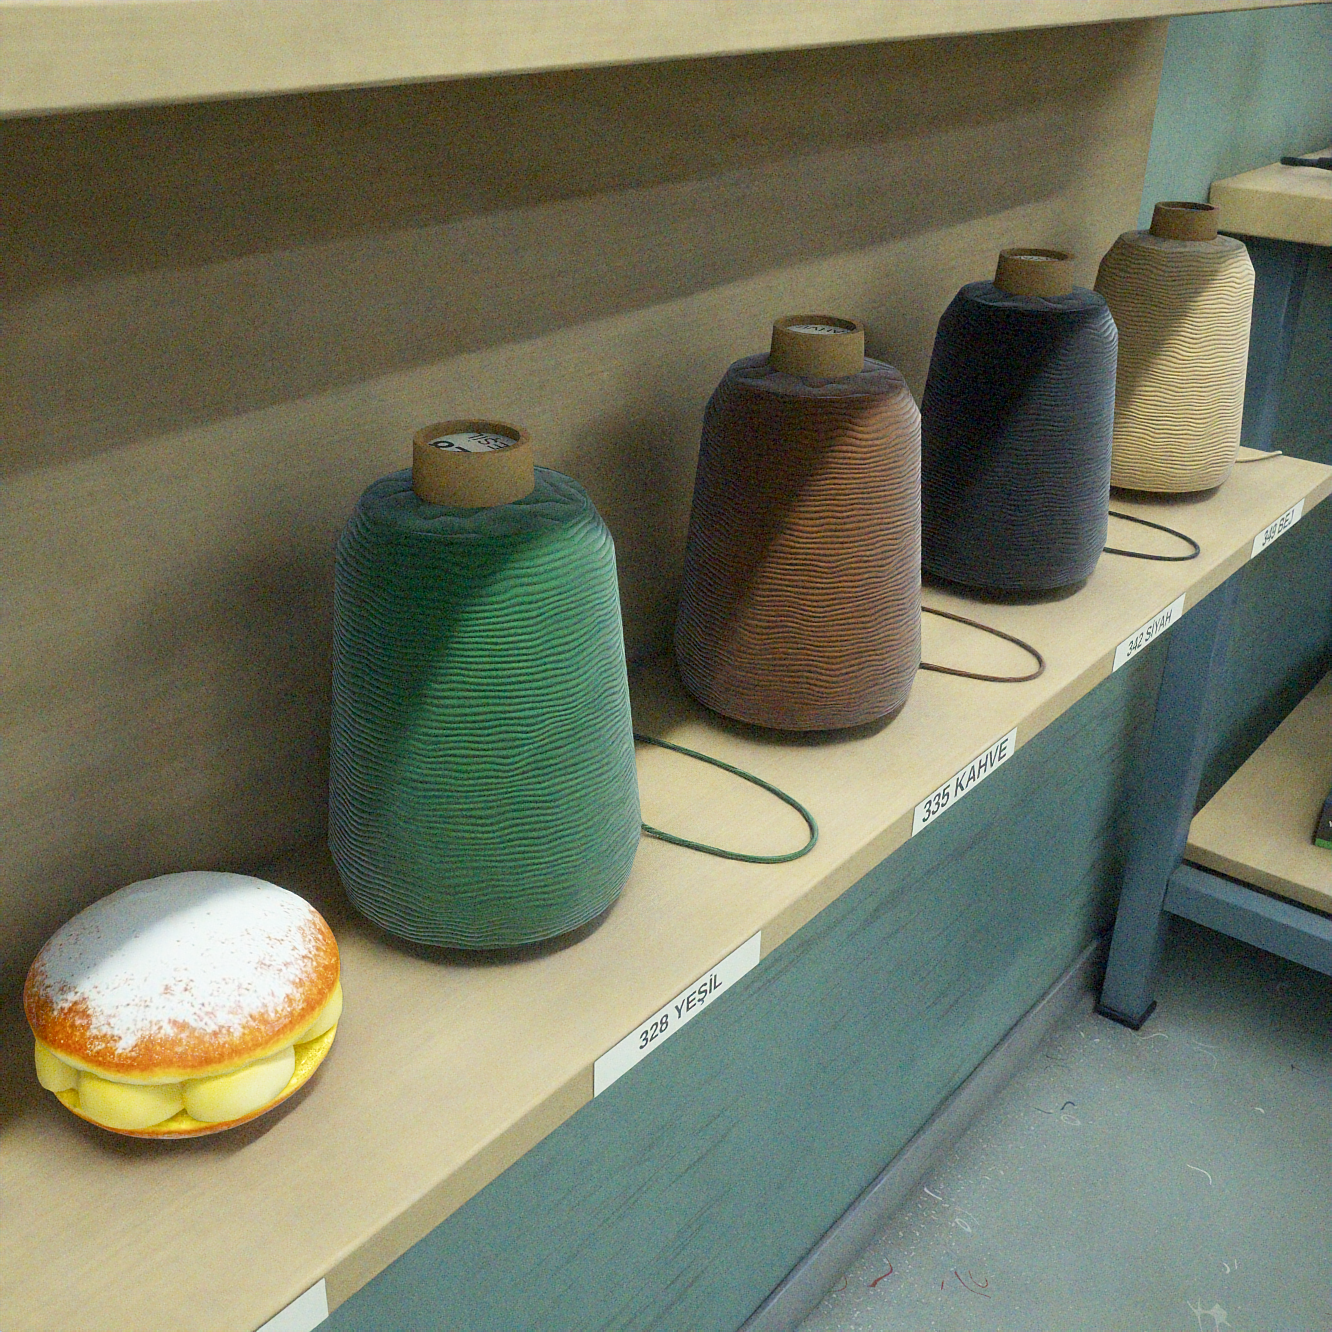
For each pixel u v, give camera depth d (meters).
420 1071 0.514
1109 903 1.711
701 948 0.579
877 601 0.691
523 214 0.630
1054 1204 1.440
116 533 0.521
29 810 0.527
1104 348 0.824
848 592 0.683
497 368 0.645
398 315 0.592
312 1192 0.465
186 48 0.290
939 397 0.853
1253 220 1.274
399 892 0.547
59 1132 0.485
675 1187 1.056
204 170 0.506
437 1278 0.853
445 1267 0.856
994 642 0.830
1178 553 0.953
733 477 0.677
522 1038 0.531
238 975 0.471
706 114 0.704
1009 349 0.814
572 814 0.544
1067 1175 1.474
